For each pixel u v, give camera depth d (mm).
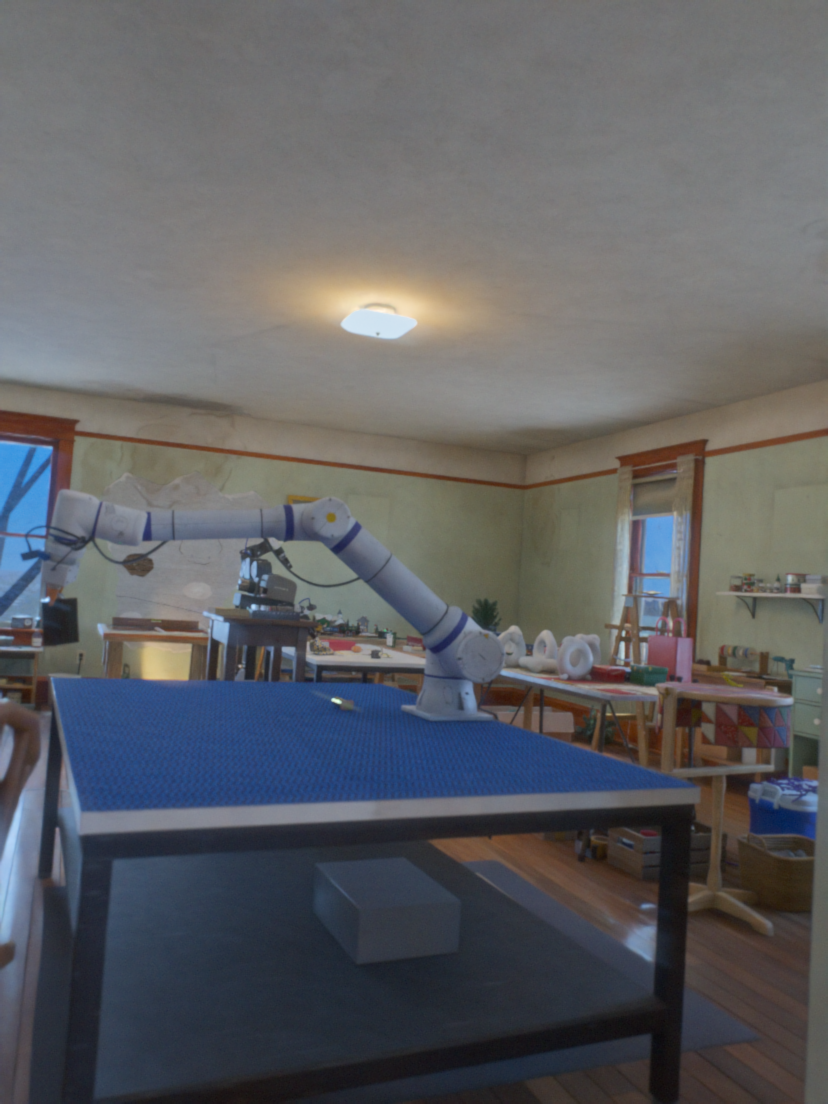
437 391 6425
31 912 2804
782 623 5600
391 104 2691
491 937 2182
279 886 2451
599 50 2364
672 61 2391
